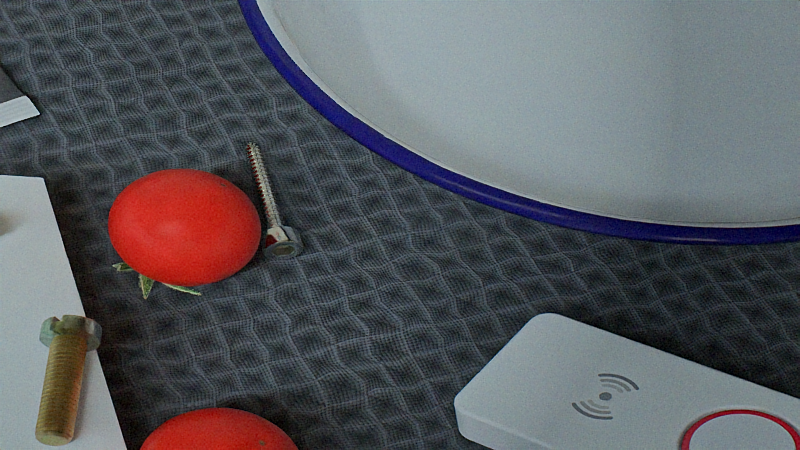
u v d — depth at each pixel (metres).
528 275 0.454
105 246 0.461
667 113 0.490
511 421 0.405
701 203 0.467
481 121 0.488
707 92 0.495
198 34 0.513
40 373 0.397
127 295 0.450
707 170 0.475
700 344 0.438
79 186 0.475
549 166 0.477
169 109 0.493
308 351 0.438
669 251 0.458
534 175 0.474
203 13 0.519
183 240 0.425
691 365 0.408
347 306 0.447
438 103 0.493
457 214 0.468
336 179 0.476
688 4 0.519
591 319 0.444
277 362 0.436
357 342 0.440
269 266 0.456
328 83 0.484
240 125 0.489
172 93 0.498
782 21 0.514
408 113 0.489
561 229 0.464
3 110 0.488
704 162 0.477
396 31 0.512
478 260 0.457
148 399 0.428
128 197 0.435
